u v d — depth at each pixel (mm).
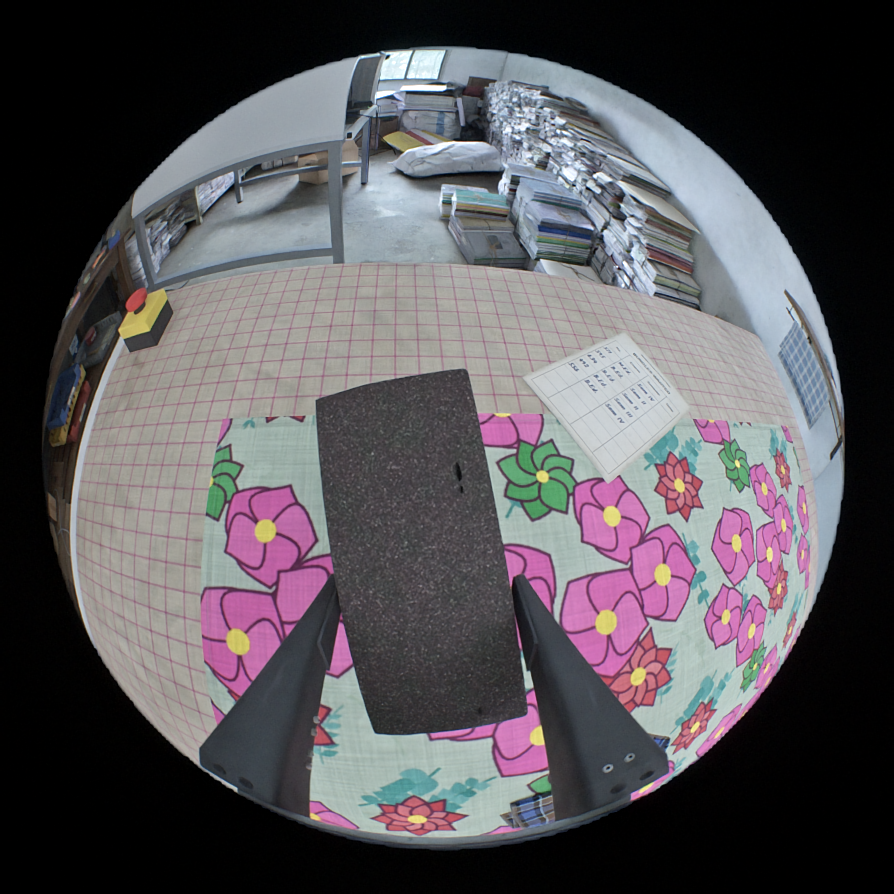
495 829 158
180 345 376
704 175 829
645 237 1182
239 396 350
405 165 2301
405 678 114
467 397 137
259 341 388
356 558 125
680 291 1240
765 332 885
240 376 362
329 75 533
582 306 484
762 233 641
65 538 614
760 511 359
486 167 2531
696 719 219
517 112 1989
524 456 354
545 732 80
